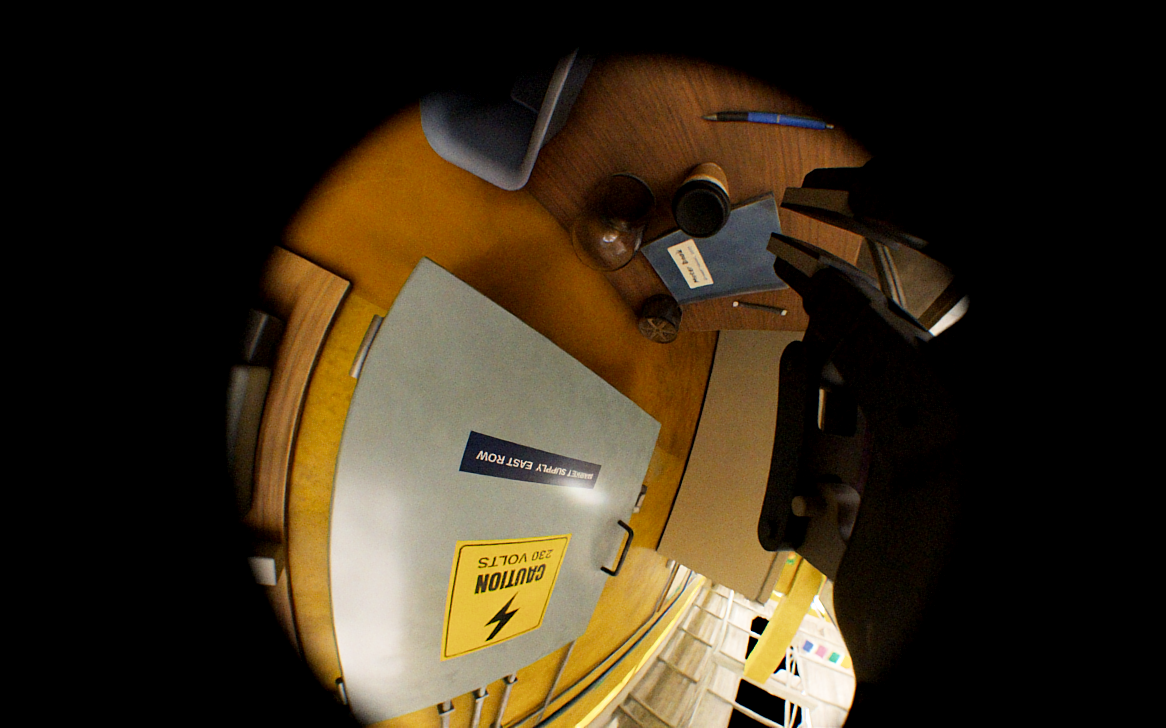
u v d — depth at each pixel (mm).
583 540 328
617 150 167
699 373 1007
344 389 157
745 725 1740
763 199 162
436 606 157
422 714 211
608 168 194
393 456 126
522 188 241
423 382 135
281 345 88
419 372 131
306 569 119
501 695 396
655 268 345
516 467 216
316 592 124
